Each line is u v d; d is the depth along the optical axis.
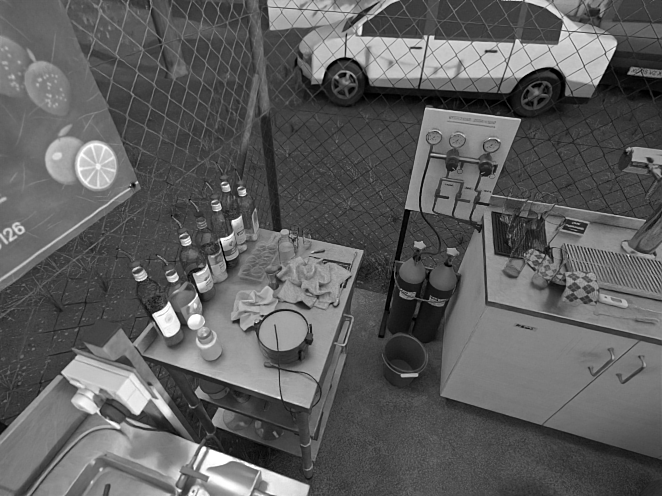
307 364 1.008
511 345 1.303
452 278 1.715
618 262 1.293
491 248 1.382
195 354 1.026
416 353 1.874
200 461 0.833
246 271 1.289
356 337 2.102
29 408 0.755
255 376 0.978
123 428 0.886
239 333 1.084
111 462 0.790
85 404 0.691
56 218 0.762
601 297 1.176
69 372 0.678
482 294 1.312
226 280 1.253
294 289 1.214
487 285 1.231
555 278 1.251
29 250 0.723
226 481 0.801
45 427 0.794
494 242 1.400
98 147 0.829
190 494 0.780
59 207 0.763
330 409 1.625
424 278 1.790
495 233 1.450
